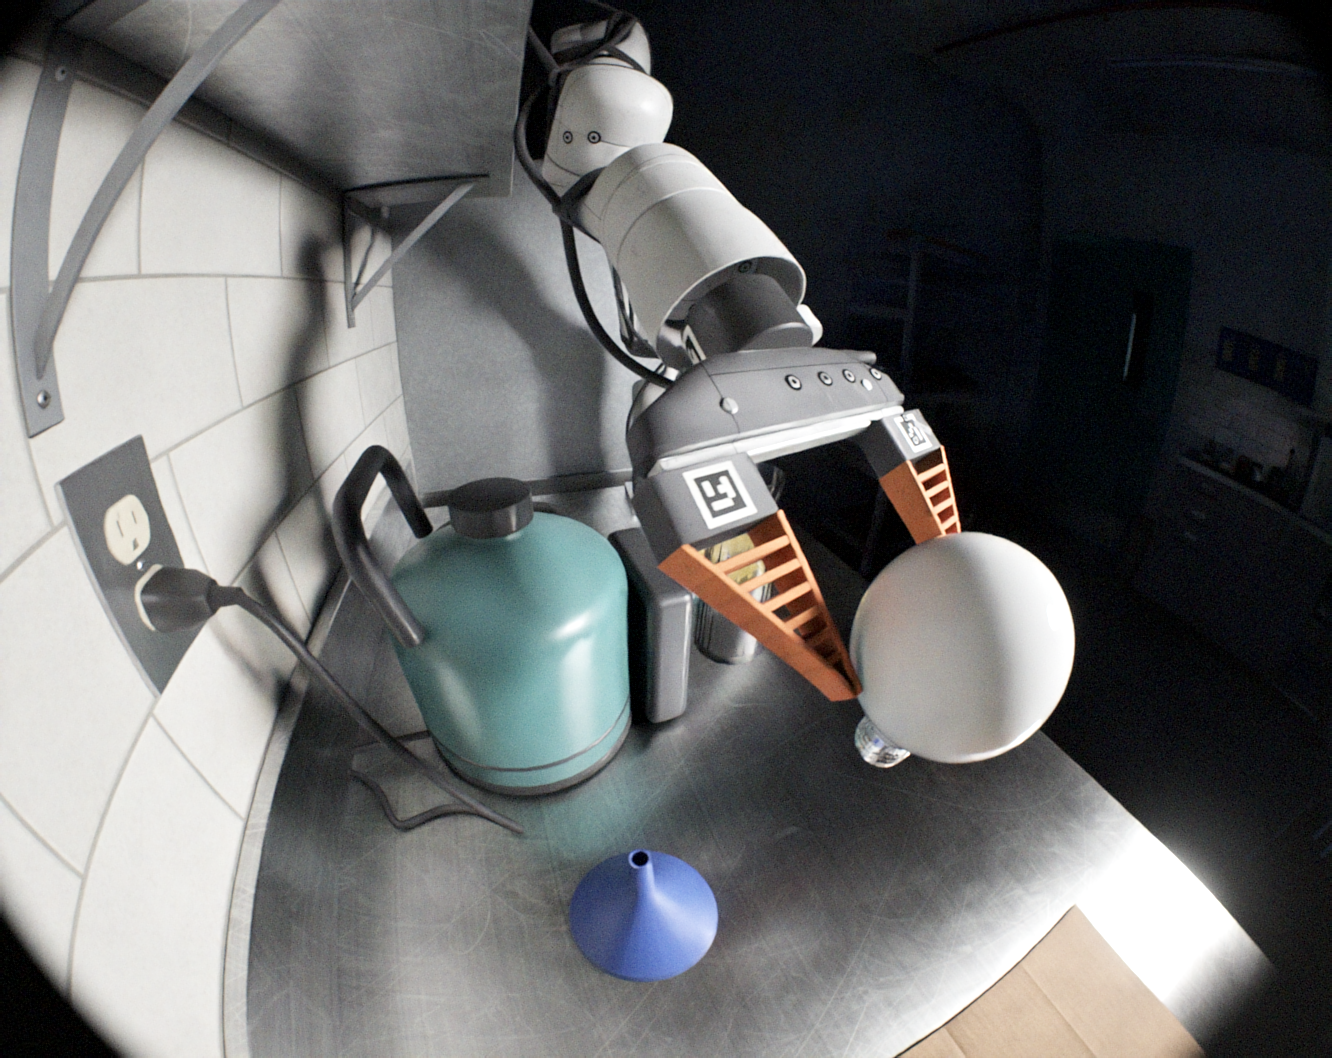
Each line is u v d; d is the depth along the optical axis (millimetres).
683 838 278
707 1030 142
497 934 196
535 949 190
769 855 262
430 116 268
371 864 222
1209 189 1017
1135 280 1759
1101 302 2049
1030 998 103
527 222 726
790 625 124
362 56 156
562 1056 121
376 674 405
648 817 295
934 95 1720
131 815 72
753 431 150
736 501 134
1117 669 1322
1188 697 1031
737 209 172
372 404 583
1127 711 1105
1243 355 1132
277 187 257
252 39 96
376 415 600
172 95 54
